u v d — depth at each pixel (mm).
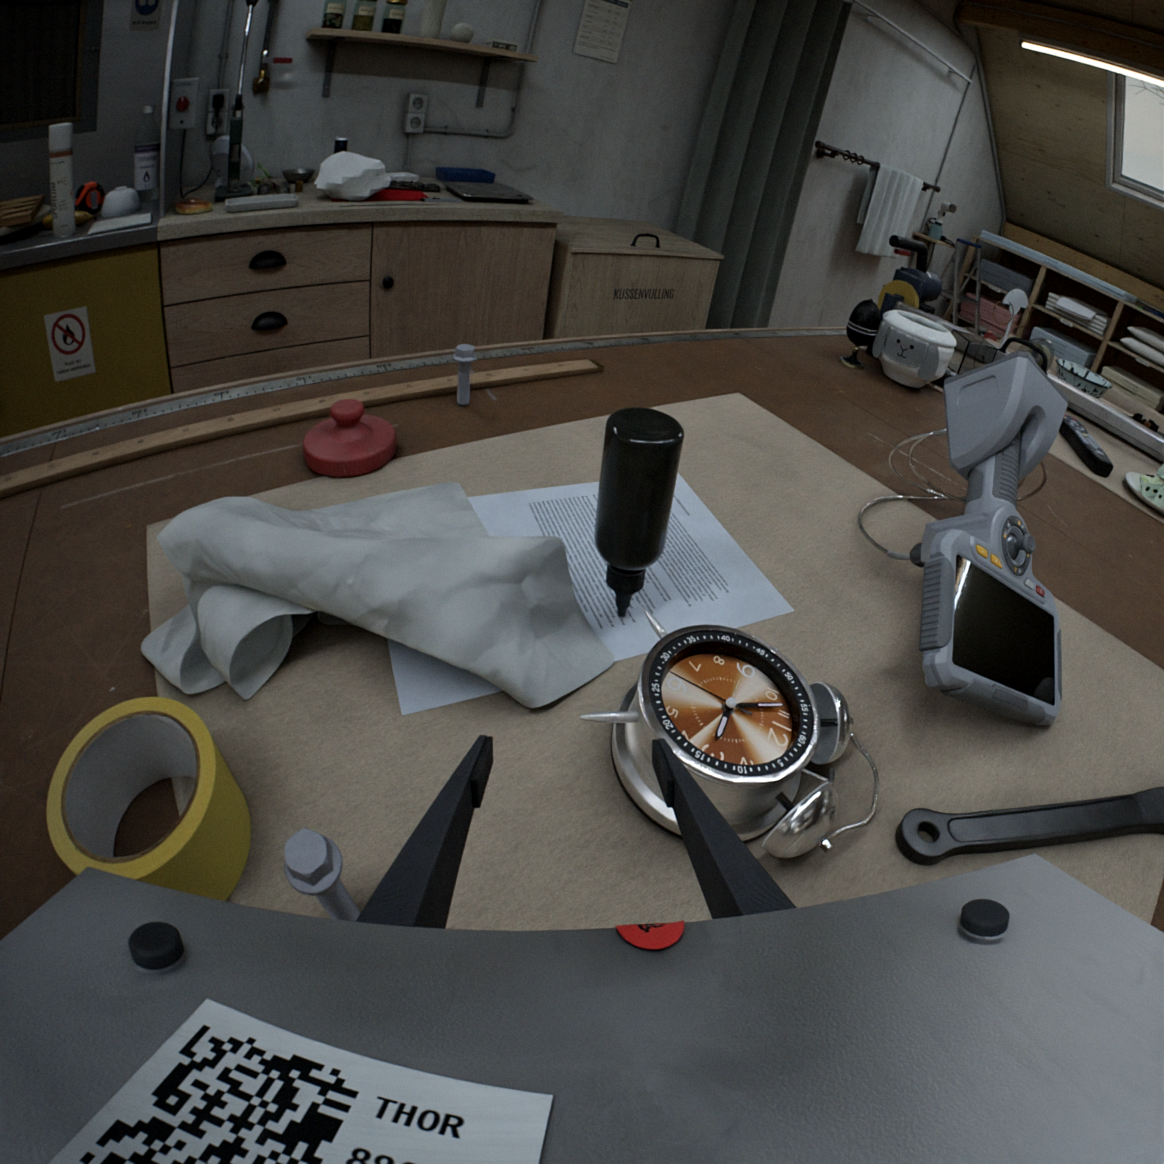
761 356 1003
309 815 220
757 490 632
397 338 1473
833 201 3524
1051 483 930
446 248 1466
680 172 2617
